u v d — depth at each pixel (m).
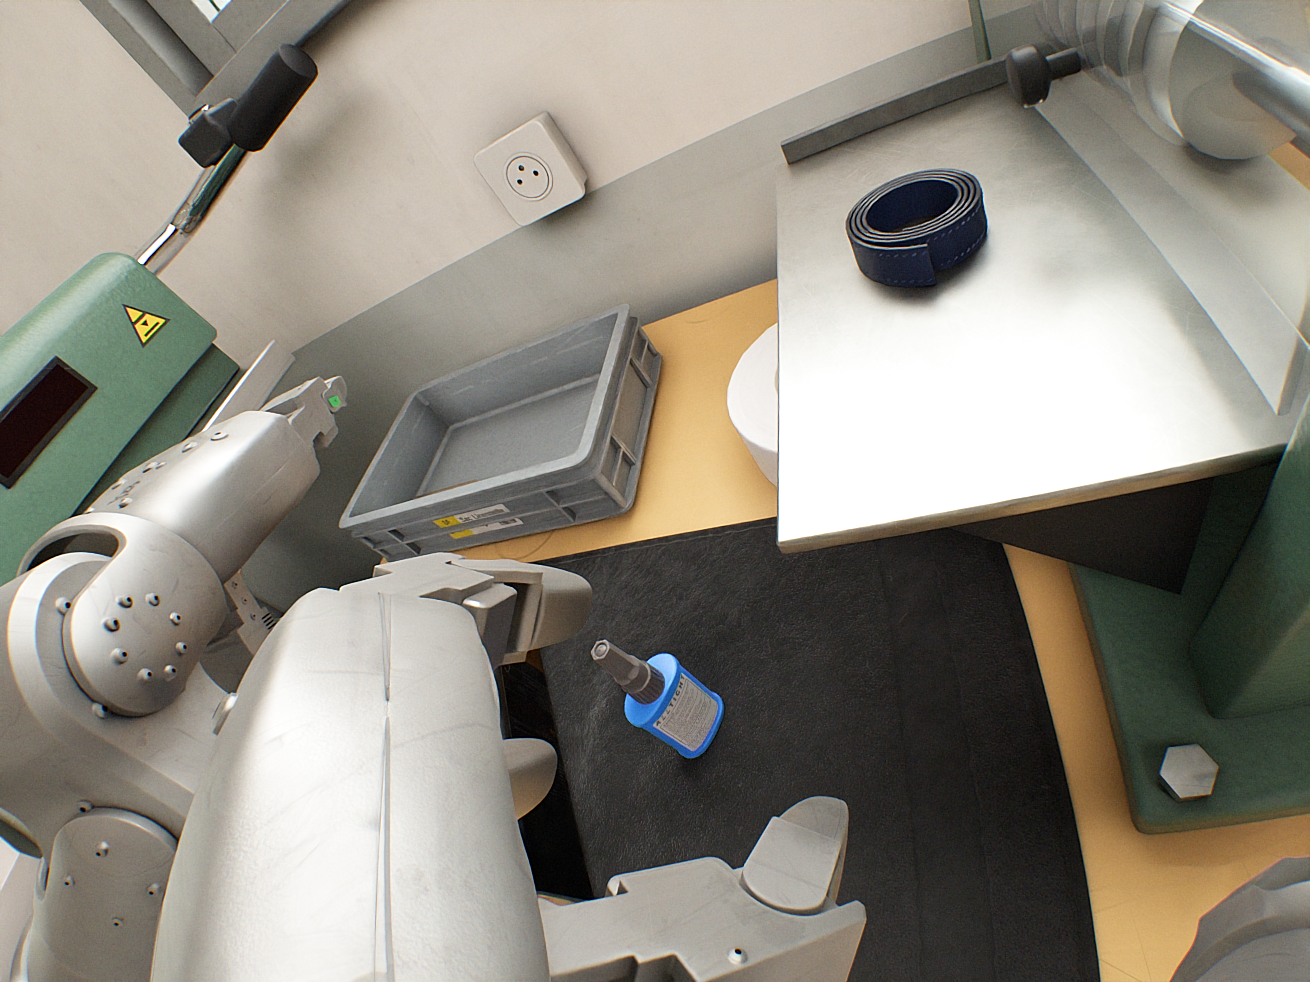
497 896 0.057
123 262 0.428
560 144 0.526
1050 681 0.265
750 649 0.354
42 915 0.123
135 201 0.635
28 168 0.604
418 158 0.569
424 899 0.053
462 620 0.101
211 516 0.181
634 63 0.480
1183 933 0.181
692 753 0.324
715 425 0.501
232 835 0.051
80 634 0.121
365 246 0.657
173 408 0.450
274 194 0.615
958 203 0.248
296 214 0.633
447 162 0.569
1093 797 0.228
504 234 0.626
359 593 0.098
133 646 0.130
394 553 0.599
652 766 0.337
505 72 0.497
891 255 0.251
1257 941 0.064
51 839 0.123
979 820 0.243
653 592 0.418
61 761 0.115
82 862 0.117
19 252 0.709
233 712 0.070
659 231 0.601
